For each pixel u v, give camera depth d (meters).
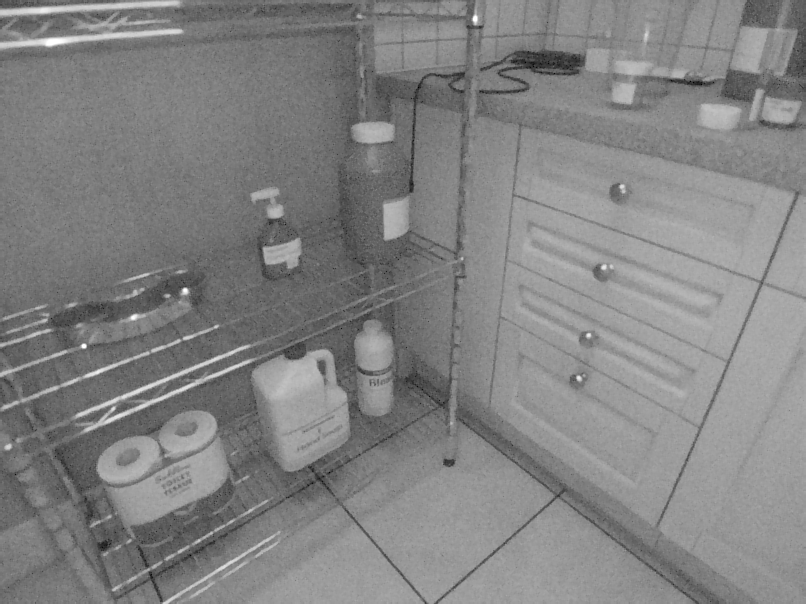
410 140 1.181
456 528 1.178
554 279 0.992
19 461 0.603
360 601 1.033
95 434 1.055
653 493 0.978
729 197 0.696
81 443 1.043
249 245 1.078
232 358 1.205
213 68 0.914
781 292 0.683
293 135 1.072
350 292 1.364
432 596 1.042
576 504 1.231
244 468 1.328
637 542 1.141
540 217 0.967
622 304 0.891
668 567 1.087
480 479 1.299
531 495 1.255
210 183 0.999
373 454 1.371
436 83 1.024
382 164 0.897
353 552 1.127
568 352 1.029
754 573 0.859
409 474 1.313
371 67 1.124
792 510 0.771
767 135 0.671
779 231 0.660
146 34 0.515
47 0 0.531
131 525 0.922
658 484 0.962
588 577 1.073
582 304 0.960
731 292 0.737
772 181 0.613
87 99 0.808
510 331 1.141
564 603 1.026
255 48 0.947
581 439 1.089
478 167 1.045
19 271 0.844
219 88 0.936
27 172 0.795
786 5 0.804
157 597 1.034
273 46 0.967
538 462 1.324
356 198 0.928
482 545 1.141
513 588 1.055
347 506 1.230
